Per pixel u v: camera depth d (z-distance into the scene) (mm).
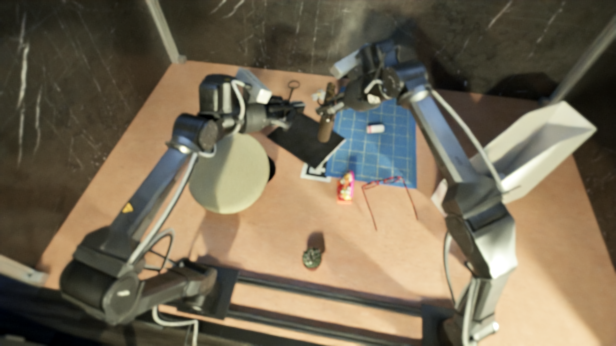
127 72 1128
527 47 1086
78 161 974
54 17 829
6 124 751
